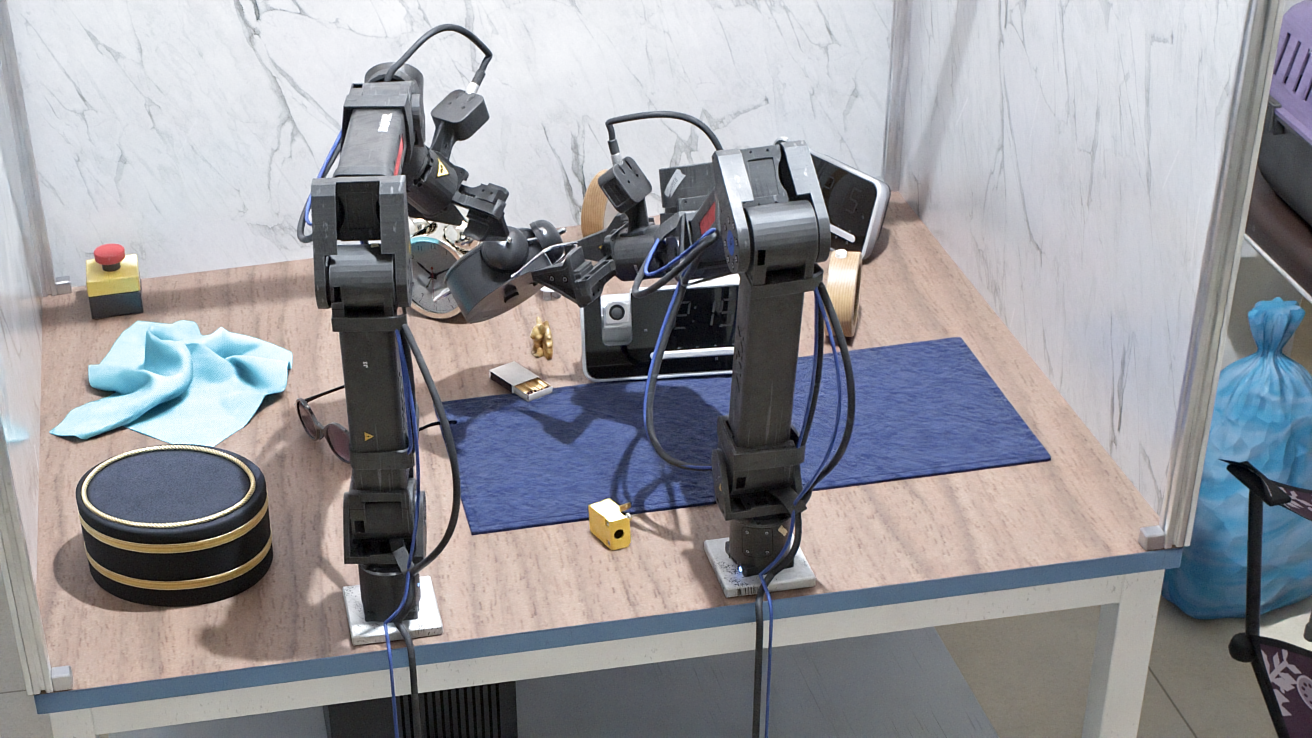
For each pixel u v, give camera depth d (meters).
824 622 2.164
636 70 2.764
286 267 2.851
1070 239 2.325
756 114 2.815
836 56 2.780
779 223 1.919
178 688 2.119
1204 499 3.137
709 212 2.081
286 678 2.125
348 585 2.216
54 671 2.105
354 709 2.630
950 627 3.309
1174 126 2.047
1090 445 2.312
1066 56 2.276
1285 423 3.068
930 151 2.732
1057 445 2.318
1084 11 2.217
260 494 2.203
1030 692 3.160
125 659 2.142
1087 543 2.162
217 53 2.697
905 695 2.808
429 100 2.759
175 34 2.678
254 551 2.212
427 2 2.687
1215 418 3.112
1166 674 3.167
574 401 2.482
